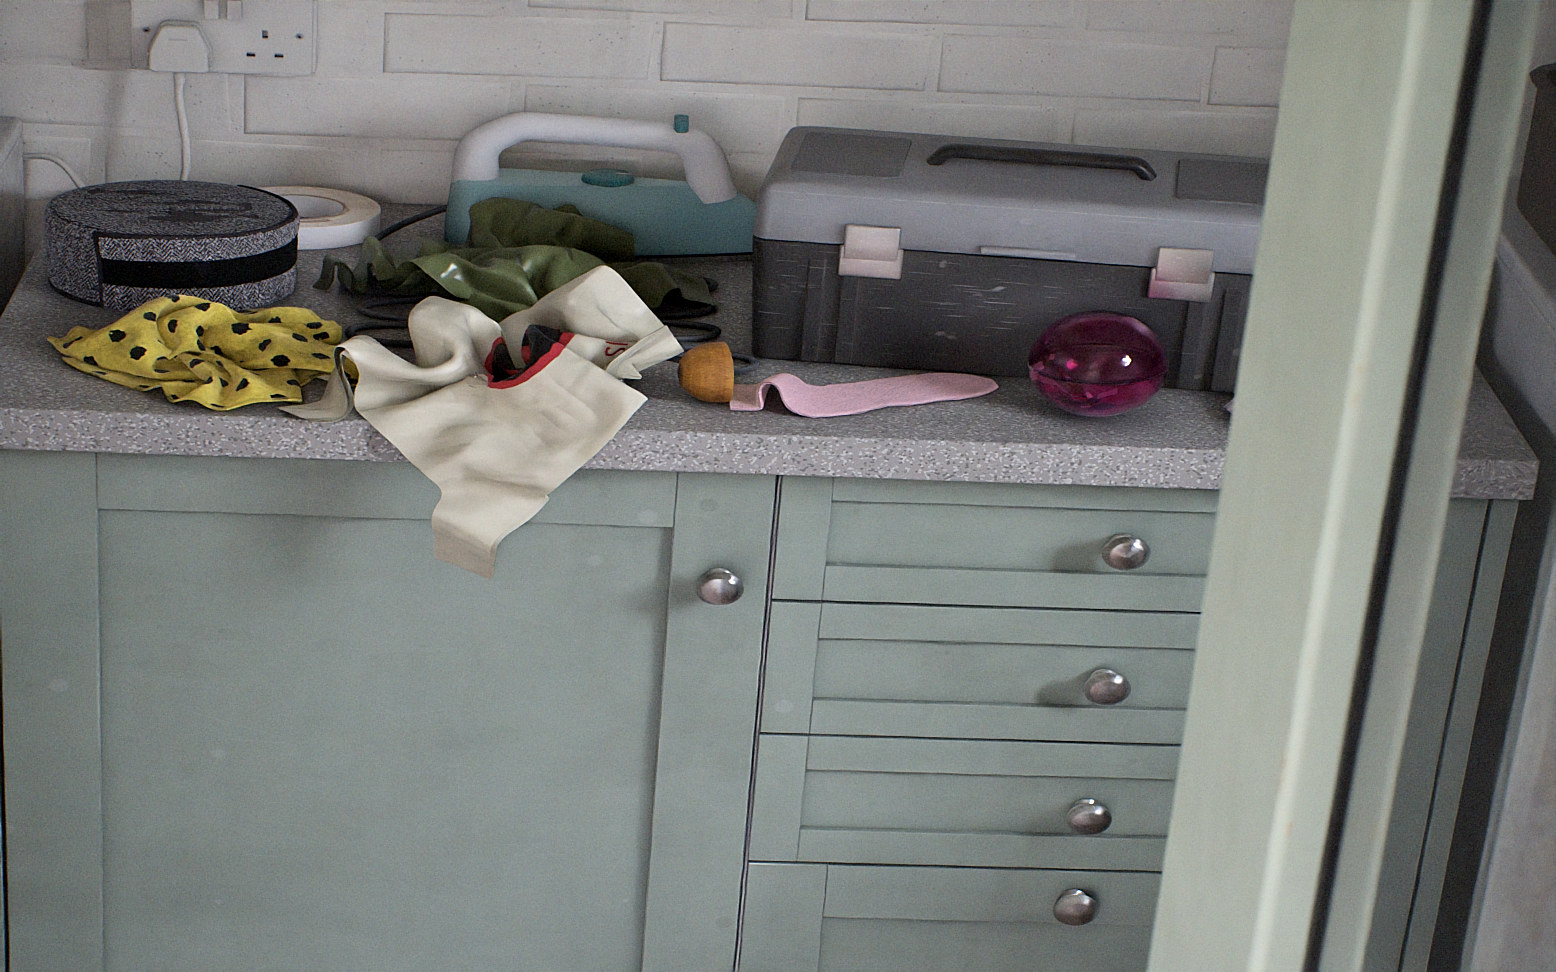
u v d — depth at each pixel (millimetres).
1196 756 787
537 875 3095
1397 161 634
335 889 3093
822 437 2855
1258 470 735
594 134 3218
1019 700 3031
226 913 3100
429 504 2912
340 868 3083
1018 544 2960
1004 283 2967
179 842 3064
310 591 2954
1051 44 3346
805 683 3006
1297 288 706
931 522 2947
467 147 3220
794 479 2914
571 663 2996
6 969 3116
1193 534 2962
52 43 3305
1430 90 628
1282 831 701
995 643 3004
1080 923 3096
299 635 2973
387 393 2862
